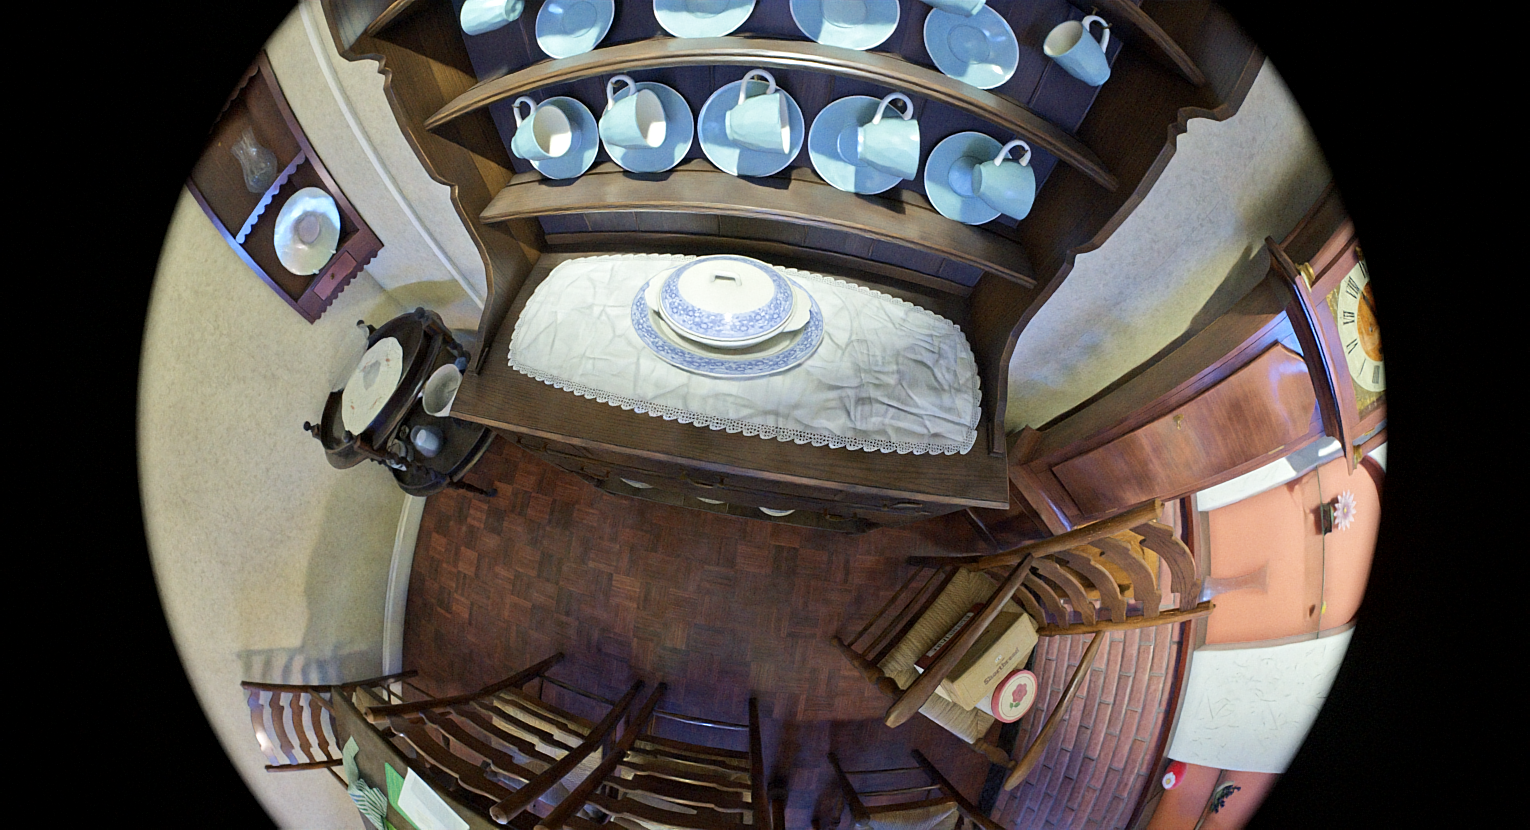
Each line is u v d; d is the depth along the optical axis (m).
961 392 0.564
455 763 0.272
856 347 0.583
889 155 0.312
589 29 0.235
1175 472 0.467
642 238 0.642
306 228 0.342
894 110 0.338
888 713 0.551
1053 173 0.335
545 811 0.779
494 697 0.618
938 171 0.401
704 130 0.401
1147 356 0.626
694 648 1.157
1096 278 0.505
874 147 0.313
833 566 1.288
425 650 0.993
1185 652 0.351
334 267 0.493
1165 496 0.523
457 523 1.241
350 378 0.696
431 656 0.989
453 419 1.094
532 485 1.334
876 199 0.446
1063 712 0.498
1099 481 0.713
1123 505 0.659
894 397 0.553
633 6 0.222
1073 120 0.244
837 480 0.504
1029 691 0.588
